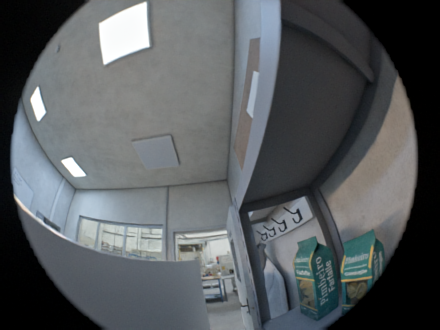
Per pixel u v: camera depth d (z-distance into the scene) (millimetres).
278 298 379
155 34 714
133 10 393
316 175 350
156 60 927
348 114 171
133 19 482
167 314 161
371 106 112
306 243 196
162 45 824
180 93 1248
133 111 1276
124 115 1279
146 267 225
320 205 338
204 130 1653
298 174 313
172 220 1963
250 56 216
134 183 2276
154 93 1186
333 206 278
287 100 152
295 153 241
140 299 127
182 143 1755
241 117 332
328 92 138
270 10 53
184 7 543
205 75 1142
